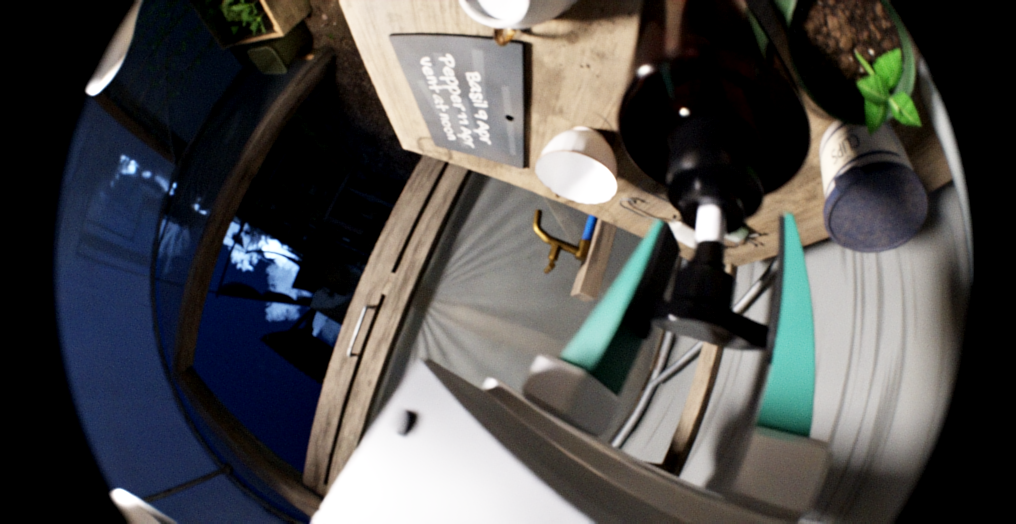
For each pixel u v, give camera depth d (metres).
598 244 0.622
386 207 2.803
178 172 0.864
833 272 0.293
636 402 0.890
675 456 0.348
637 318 0.064
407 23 0.208
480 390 0.069
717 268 0.052
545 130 0.321
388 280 0.904
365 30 0.221
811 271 0.354
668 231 0.072
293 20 0.709
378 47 0.247
